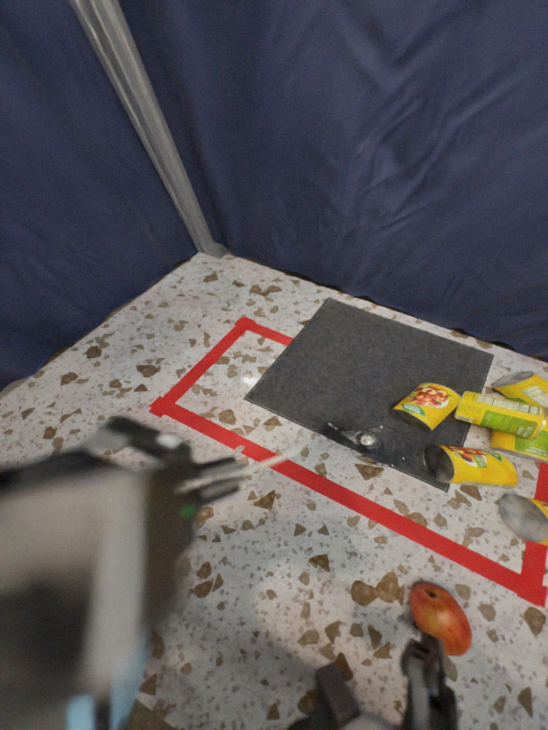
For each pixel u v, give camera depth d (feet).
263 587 1.059
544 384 1.304
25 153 0.952
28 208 1.039
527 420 1.066
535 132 0.708
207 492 0.443
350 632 0.999
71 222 1.189
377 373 1.548
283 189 1.283
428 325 1.754
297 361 1.577
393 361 1.593
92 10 0.795
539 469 1.311
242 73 0.883
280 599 1.042
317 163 1.094
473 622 1.022
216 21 0.792
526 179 0.825
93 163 1.131
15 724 0.478
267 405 1.433
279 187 1.276
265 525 1.165
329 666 0.711
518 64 0.631
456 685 0.937
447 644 0.852
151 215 1.562
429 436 1.369
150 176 1.376
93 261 1.400
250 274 1.955
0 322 1.230
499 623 1.022
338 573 1.087
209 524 1.162
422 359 1.605
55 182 1.076
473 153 0.838
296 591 1.055
